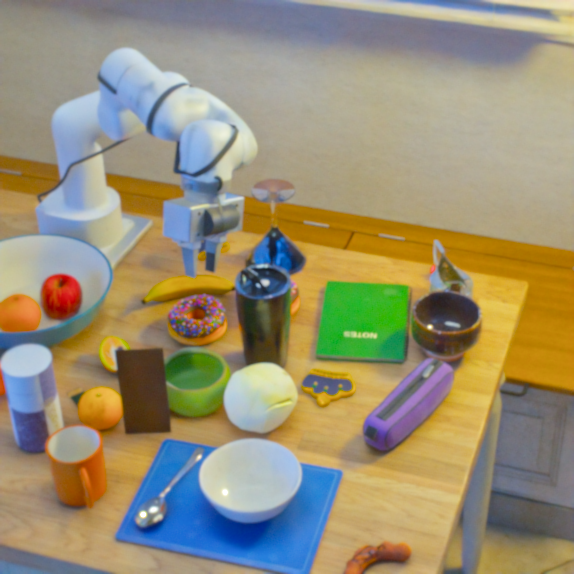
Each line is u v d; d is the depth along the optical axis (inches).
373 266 94.18
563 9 97.84
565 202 113.10
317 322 89.06
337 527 73.97
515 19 100.17
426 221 118.97
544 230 115.47
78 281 91.71
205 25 114.21
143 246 96.73
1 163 129.28
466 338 83.31
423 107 112.06
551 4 98.31
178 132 78.77
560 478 108.40
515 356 104.00
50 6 118.28
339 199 120.64
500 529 113.24
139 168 126.10
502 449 108.60
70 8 117.71
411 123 113.38
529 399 104.38
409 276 93.13
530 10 101.63
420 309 86.21
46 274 92.51
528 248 115.95
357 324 88.06
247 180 122.76
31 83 124.20
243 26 113.04
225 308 90.50
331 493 75.79
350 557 72.17
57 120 90.03
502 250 115.77
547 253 115.28
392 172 117.01
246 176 122.52
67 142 90.47
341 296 90.60
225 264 94.71
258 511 71.35
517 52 106.23
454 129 112.36
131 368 77.24
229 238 97.37
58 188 96.95
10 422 81.52
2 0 119.59
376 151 116.24
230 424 81.01
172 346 87.26
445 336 82.94
